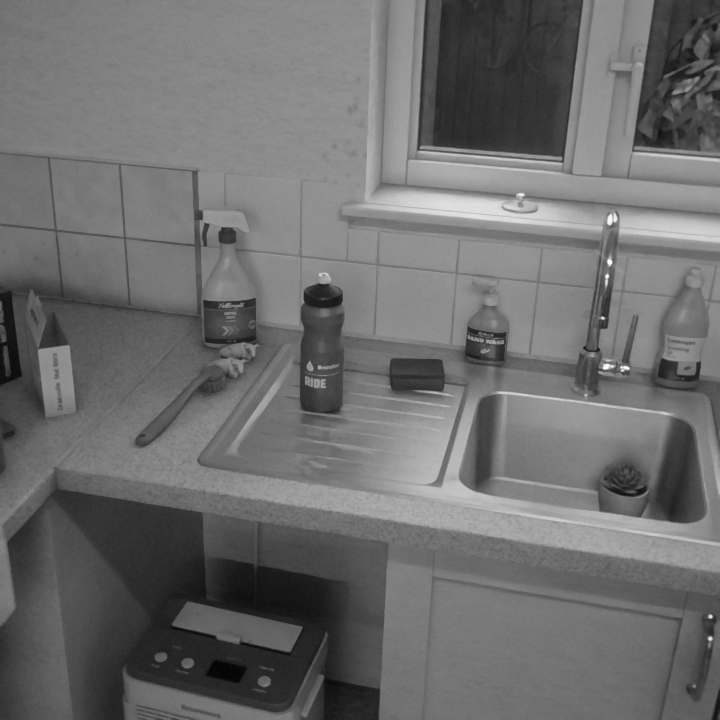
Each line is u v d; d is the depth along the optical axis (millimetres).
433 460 1561
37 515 1548
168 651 1726
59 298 2096
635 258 1788
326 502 1437
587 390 1764
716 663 1420
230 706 1644
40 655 1675
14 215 2044
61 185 1991
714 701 1448
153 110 1891
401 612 1511
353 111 1804
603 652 1467
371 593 2246
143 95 1883
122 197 1973
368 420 1668
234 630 1772
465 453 1577
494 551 1383
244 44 1799
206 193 1926
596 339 1732
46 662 1679
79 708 1742
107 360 1841
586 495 1788
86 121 1931
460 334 1926
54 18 1860
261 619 1801
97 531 1724
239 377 1794
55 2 1847
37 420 1628
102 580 1770
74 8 1844
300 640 1762
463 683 1551
